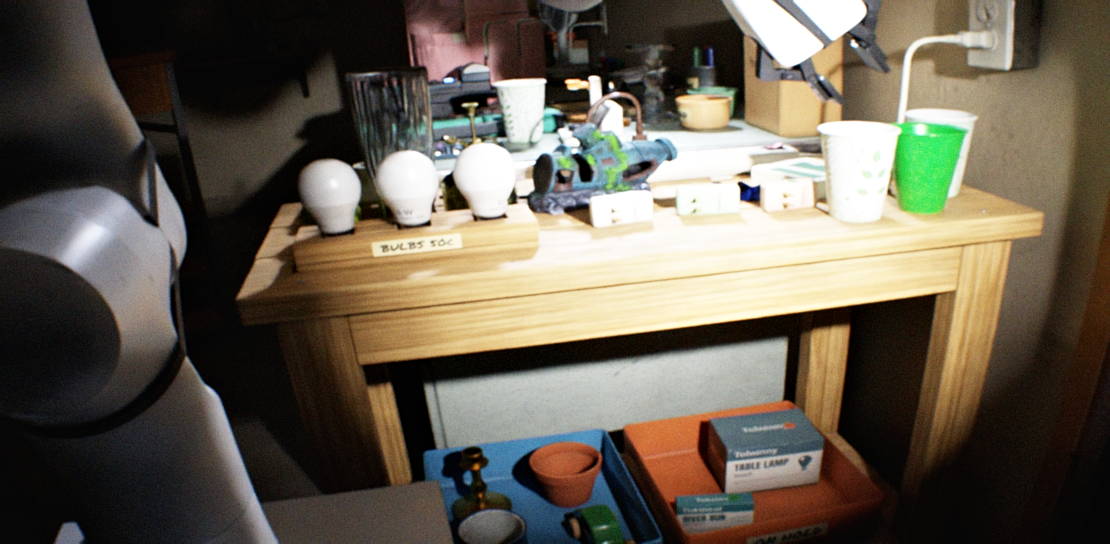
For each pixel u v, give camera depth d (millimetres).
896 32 1071
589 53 2894
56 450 367
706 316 784
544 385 1282
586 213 882
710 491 1151
